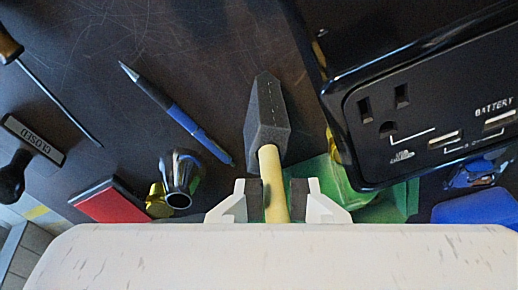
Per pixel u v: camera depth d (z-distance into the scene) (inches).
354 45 3.43
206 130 10.07
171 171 10.39
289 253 3.87
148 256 4.09
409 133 3.95
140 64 7.92
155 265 3.95
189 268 3.86
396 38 3.09
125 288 3.71
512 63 2.97
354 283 3.41
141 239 4.37
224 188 12.76
